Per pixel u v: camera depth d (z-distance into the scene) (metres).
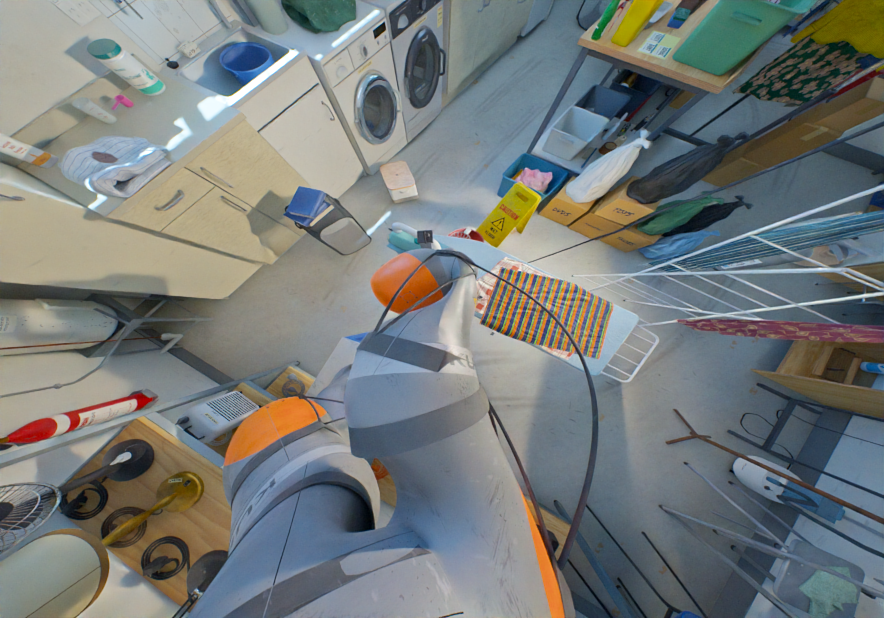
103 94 0.893
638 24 0.857
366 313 1.630
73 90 0.848
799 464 1.386
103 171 0.749
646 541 1.339
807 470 1.349
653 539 1.341
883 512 1.106
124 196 0.807
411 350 0.159
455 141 1.907
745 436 1.441
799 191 1.771
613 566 1.318
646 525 1.355
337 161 1.518
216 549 0.643
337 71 1.087
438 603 0.090
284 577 0.100
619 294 1.509
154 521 0.659
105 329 1.151
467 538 0.113
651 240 1.468
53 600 0.396
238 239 1.303
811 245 0.664
